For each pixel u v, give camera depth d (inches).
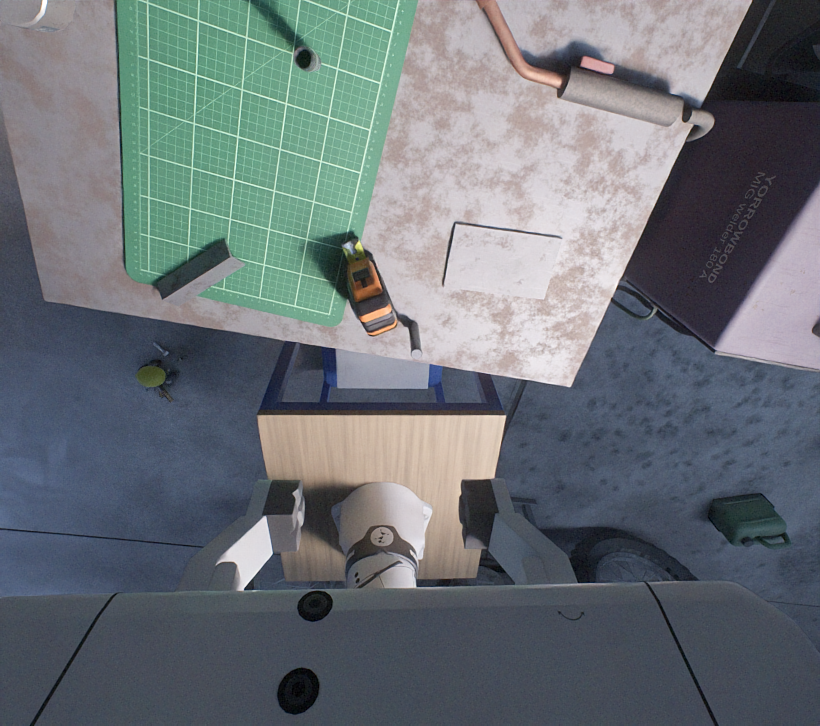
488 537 5.97
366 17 19.48
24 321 61.32
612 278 26.30
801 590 103.21
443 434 30.64
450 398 71.19
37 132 21.20
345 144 21.96
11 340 62.66
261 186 22.74
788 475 83.81
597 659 3.93
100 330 62.51
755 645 4.09
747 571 98.64
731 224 29.04
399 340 27.72
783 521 80.25
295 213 23.50
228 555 5.09
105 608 4.14
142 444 73.00
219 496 79.69
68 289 25.09
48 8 17.65
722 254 29.36
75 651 3.82
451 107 21.46
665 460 80.36
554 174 23.23
